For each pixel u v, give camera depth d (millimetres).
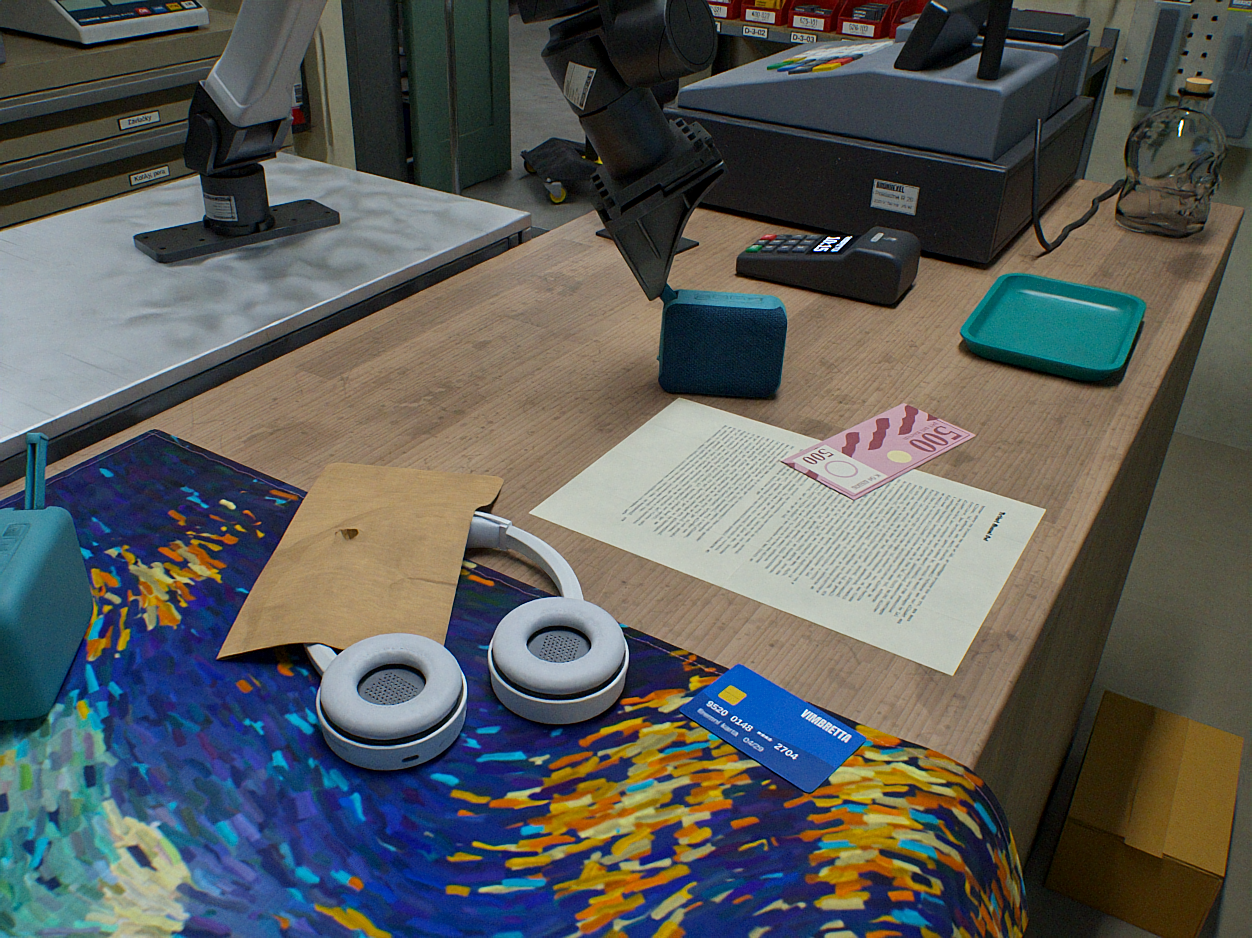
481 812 546
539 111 5481
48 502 767
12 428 812
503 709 607
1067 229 1308
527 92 5815
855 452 857
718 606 692
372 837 531
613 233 848
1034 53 1290
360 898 502
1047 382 974
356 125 3884
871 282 1098
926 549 751
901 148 1206
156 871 511
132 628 656
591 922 495
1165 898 1541
